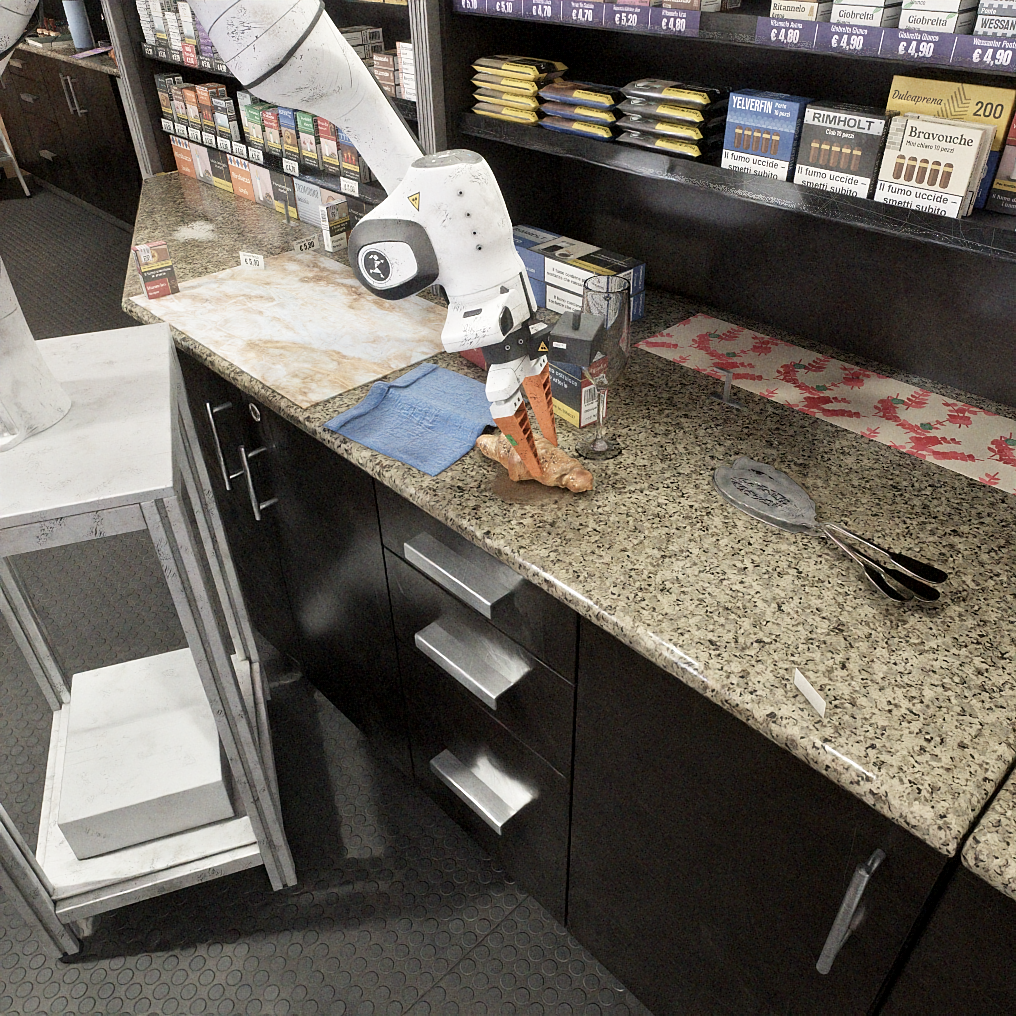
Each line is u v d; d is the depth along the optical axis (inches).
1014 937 25.85
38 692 72.33
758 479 39.10
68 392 44.61
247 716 48.27
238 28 30.89
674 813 36.73
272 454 52.66
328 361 49.90
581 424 43.39
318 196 68.05
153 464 38.85
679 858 38.03
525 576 35.52
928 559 34.72
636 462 40.88
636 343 51.46
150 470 38.45
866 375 47.60
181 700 58.52
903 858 27.80
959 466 40.10
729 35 37.53
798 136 37.93
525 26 52.62
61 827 51.11
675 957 42.36
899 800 25.79
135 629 78.34
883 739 27.50
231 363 50.07
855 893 27.66
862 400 45.32
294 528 55.38
